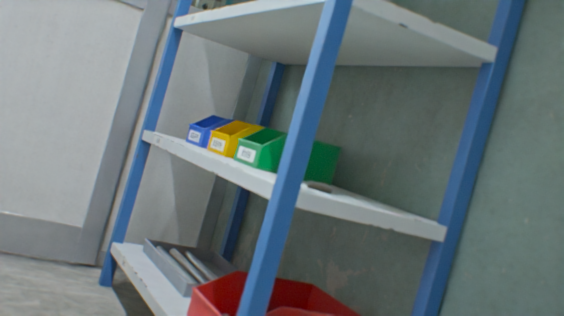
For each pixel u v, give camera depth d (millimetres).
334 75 1895
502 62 1269
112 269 2020
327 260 1684
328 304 1517
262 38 1758
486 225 1234
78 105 2116
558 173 1119
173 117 2302
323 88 1114
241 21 1583
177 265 1816
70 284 1942
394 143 1555
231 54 2364
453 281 1273
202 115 2345
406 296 1382
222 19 1630
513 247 1164
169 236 2345
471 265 1242
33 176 2084
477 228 1252
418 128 1489
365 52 1537
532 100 1211
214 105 2359
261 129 1607
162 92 2022
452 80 1426
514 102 1249
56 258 2133
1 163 2041
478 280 1217
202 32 1964
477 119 1261
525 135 1204
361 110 1720
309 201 1130
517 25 1274
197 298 1437
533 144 1183
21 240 2082
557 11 1211
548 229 1108
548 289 1078
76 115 2117
